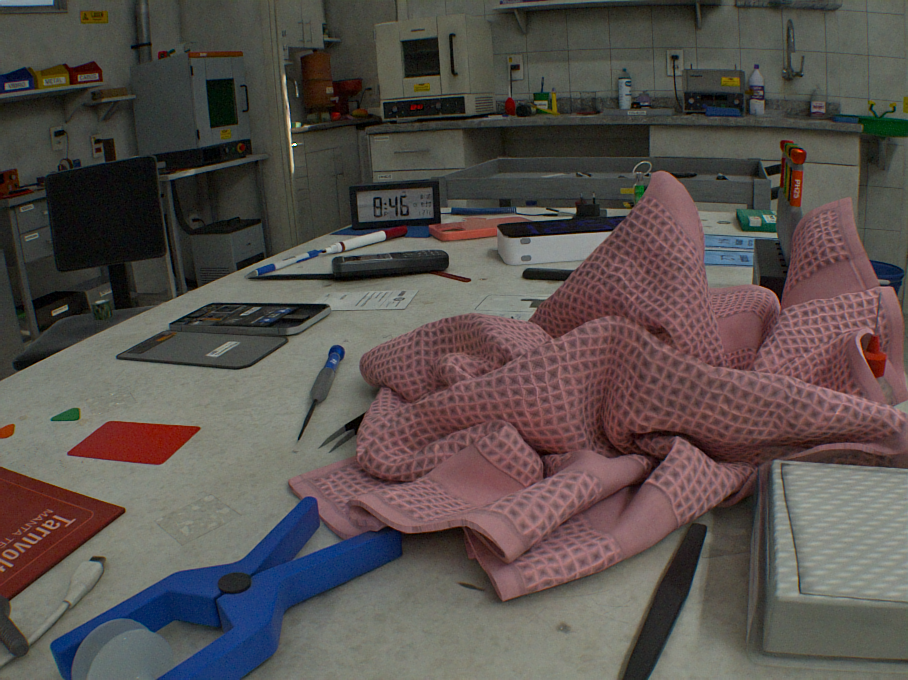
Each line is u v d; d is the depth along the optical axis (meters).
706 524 0.322
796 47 2.752
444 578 0.300
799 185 0.502
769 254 0.585
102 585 0.296
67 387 0.543
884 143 2.551
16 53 2.744
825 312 0.384
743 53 2.850
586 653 0.250
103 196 2.019
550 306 0.481
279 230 4.041
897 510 0.261
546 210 1.180
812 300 0.393
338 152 4.745
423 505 0.315
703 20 2.860
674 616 0.258
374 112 5.284
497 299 0.689
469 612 0.278
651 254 0.432
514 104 3.114
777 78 2.835
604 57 3.080
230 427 0.457
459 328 0.423
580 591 0.285
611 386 0.354
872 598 0.214
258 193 3.940
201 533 0.339
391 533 0.309
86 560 0.315
